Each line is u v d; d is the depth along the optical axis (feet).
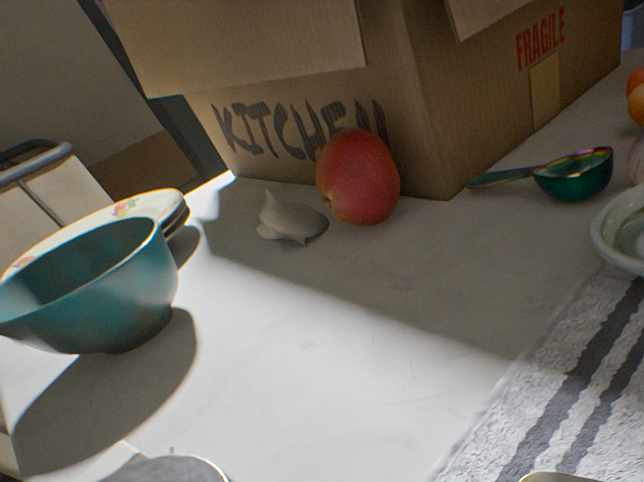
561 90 1.323
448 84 1.001
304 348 0.878
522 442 0.576
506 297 0.816
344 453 0.665
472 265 0.919
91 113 4.402
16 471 3.812
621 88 1.373
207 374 0.908
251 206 1.552
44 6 3.900
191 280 1.255
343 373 0.793
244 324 1.006
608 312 0.697
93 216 1.599
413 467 0.614
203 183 5.182
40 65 4.027
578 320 0.702
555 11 1.168
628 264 0.646
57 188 3.222
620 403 0.577
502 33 1.062
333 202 1.048
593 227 0.726
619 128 1.180
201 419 0.813
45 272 1.088
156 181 4.850
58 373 1.087
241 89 1.368
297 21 0.893
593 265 0.787
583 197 0.936
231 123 1.558
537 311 0.766
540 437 0.574
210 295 1.155
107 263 1.153
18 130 4.095
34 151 4.132
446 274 0.922
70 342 0.921
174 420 0.832
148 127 4.769
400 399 0.710
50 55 4.045
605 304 0.711
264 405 0.791
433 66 0.951
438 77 0.973
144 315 0.980
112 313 0.918
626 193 0.773
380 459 0.639
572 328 0.694
